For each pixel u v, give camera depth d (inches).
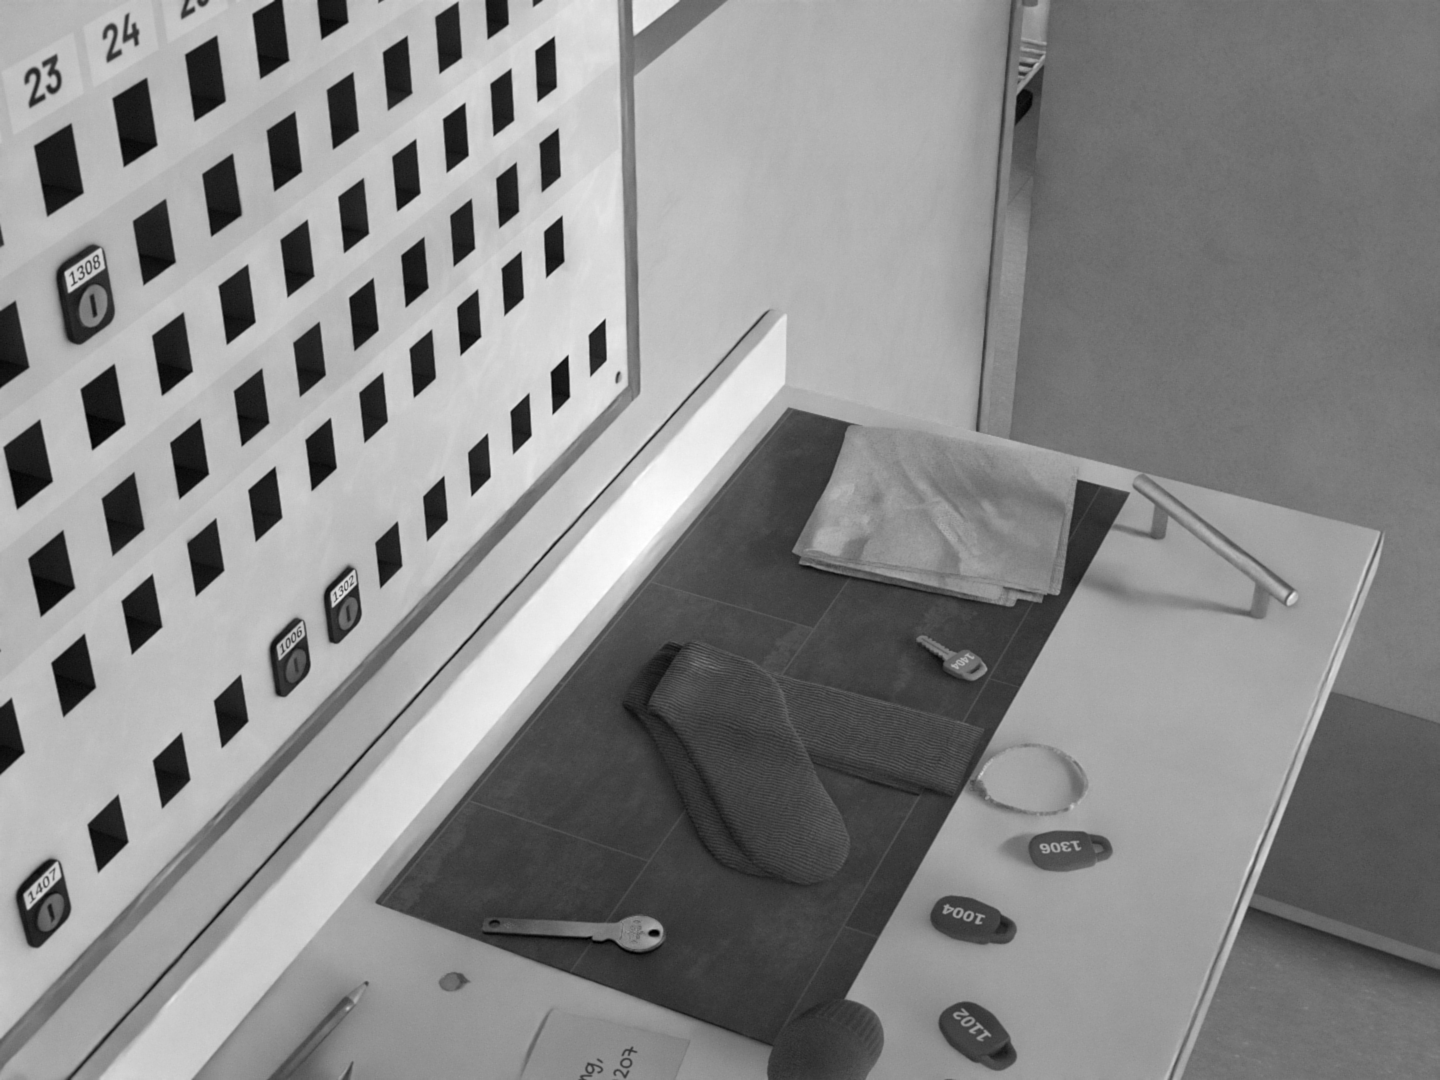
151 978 41.84
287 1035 43.95
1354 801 90.28
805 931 46.21
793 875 47.35
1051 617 55.00
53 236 31.18
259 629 38.91
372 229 38.99
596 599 55.39
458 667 49.72
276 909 44.36
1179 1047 43.74
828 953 45.70
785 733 50.83
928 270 76.44
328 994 44.84
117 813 36.51
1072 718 51.95
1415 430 80.25
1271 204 78.23
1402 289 77.60
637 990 44.86
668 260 55.69
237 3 33.72
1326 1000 91.91
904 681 52.95
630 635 54.39
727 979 45.11
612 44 45.79
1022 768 50.51
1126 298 82.98
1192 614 55.23
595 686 52.78
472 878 47.48
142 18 31.74
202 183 34.08
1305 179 77.13
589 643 54.25
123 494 34.76
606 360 49.56
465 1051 43.63
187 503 35.90
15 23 29.36
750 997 44.71
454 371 43.11
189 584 36.54
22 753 33.58
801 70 60.74
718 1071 43.22
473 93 41.04
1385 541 83.26
